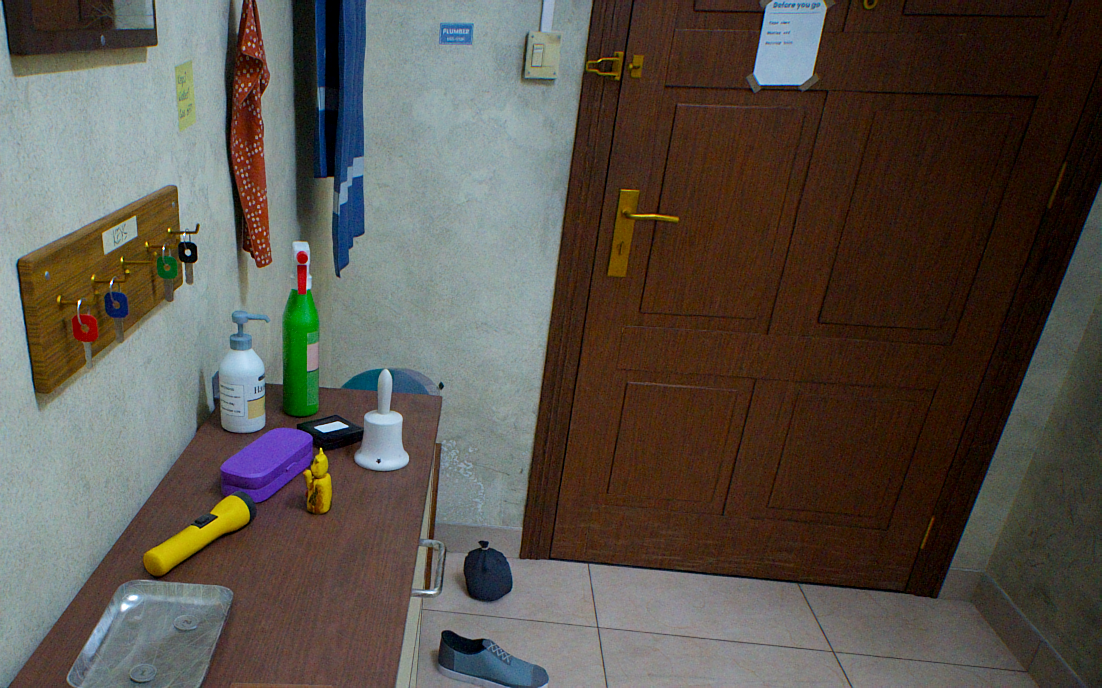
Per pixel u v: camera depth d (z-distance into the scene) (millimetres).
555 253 2437
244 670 867
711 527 2732
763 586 2755
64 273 874
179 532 1037
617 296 2464
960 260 2294
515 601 2662
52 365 867
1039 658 2363
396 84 2308
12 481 844
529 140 2319
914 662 2438
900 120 2175
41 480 903
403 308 2571
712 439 2609
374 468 1250
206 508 1149
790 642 2508
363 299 2577
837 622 2596
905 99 2159
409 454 1301
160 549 999
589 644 2485
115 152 1006
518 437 2696
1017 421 2450
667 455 2652
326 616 947
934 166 2208
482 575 2609
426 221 2451
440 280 2518
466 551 2890
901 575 2707
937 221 2262
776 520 2693
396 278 2535
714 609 2643
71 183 907
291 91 1837
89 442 1009
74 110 899
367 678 859
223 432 1359
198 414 1408
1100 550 2191
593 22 2166
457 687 2316
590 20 2177
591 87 2235
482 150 2348
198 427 1415
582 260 2427
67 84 879
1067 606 2290
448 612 2607
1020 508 2519
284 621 938
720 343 2479
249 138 1437
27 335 847
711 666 2408
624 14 2161
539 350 2565
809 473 2610
